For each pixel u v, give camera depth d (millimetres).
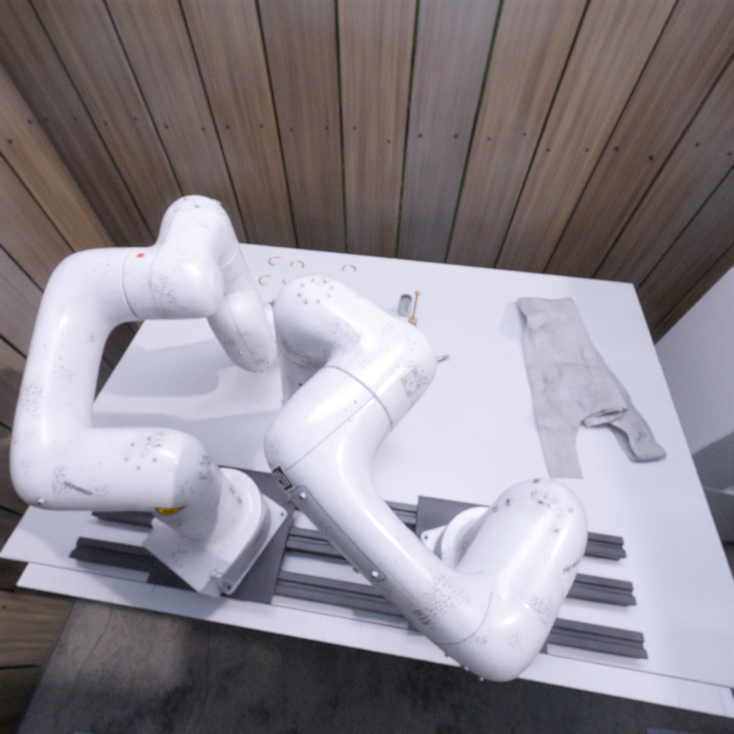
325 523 280
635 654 511
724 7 679
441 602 273
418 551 281
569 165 915
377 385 303
